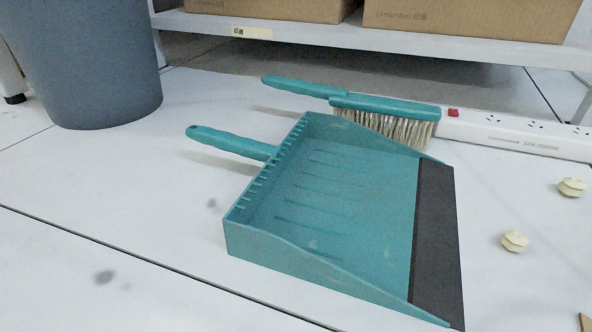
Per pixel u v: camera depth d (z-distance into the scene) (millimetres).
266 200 375
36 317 262
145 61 525
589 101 495
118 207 370
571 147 434
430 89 664
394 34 560
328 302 273
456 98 626
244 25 626
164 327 255
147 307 269
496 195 387
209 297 276
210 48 918
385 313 265
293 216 353
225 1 676
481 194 389
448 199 378
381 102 465
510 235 312
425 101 615
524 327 255
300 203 369
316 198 377
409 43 536
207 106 596
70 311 266
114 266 303
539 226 345
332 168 427
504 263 306
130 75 505
